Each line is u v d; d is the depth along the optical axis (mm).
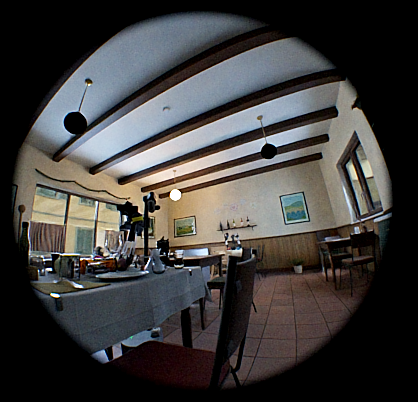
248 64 1972
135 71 1942
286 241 4684
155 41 1612
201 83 2223
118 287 454
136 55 1740
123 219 4954
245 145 3798
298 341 1164
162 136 3092
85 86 2005
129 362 479
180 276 726
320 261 4171
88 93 2124
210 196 6106
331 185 4016
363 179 2535
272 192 5154
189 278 785
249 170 5064
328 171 4020
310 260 4290
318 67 1939
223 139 3526
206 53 1747
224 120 2982
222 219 5704
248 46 1612
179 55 1812
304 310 1768
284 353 1044
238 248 4133
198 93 2385
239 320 312
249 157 4177
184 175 4987
